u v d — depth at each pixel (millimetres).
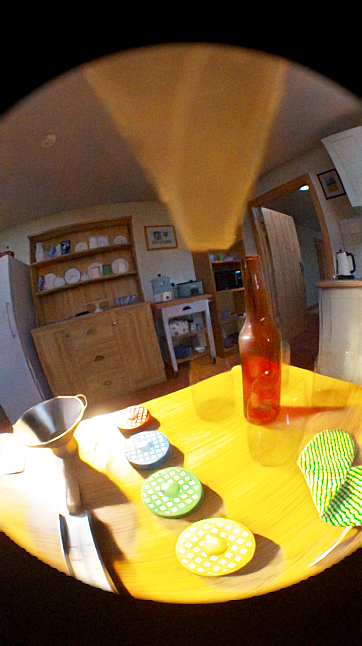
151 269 2206
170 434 246
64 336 1438
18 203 955
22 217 1218
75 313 1820
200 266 2284
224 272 2230
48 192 1091
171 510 107
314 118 471
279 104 451
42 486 111
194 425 261
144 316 1789
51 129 395
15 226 1280
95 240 1706
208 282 2213
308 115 465
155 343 1858
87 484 141
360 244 990
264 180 1639
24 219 1278
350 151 490
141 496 125
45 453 180
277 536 60
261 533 70
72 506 89
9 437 187
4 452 140
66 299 1754
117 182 1430
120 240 1956
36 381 1234
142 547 64
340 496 69
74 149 721
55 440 149
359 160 478
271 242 2118
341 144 511
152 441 217
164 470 164
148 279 2203
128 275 2066
